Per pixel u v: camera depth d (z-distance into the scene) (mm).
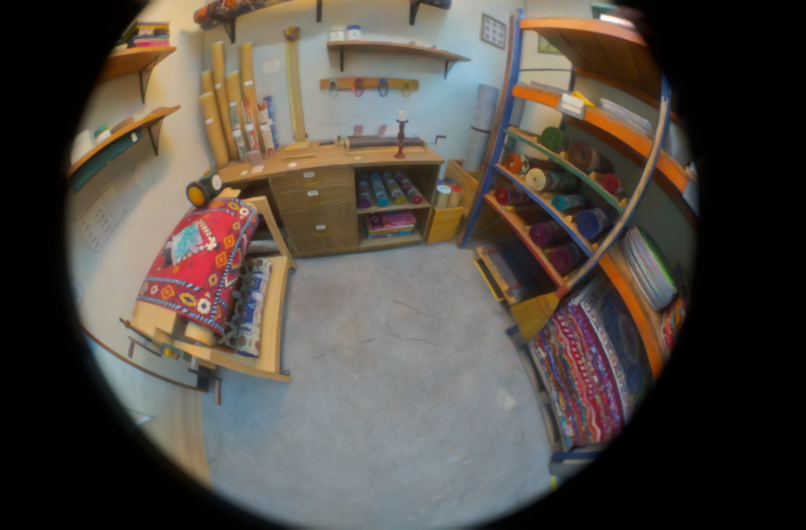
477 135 1349
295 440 449
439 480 264
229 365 360
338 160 1023
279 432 464
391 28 886
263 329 810
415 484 261
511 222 982
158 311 253
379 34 912
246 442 328
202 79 655
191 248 469
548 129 634
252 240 1397
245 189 1467
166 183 591
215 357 315
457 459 367
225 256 574
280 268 1154
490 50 1018
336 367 851
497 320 1058
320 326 1047
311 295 1219
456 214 1452
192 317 333
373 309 1168
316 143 1320
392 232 1547
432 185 1262
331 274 1372
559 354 535
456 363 864
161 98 382
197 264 452
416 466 368
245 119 915
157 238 514
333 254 1523
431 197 1303
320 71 1032
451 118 1458
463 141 1630
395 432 556
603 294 483
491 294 1231
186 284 376
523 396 589
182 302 330
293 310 1111
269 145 1091
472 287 1292
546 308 633
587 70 452
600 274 595
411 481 282
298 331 1000
